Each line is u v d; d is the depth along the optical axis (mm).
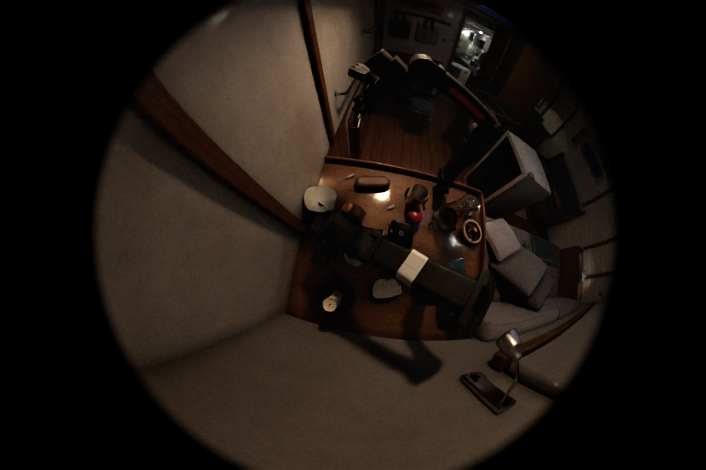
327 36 267
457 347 401
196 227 168
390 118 1765
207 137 132
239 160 232
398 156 1597
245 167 255
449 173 484
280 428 74
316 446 58
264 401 116
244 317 306
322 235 412
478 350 347
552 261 777
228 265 255
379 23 733
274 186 378
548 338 166
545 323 349
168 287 109
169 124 61
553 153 905
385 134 1685
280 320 456
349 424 111
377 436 87
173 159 97
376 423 116
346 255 594
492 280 164
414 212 582
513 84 640
